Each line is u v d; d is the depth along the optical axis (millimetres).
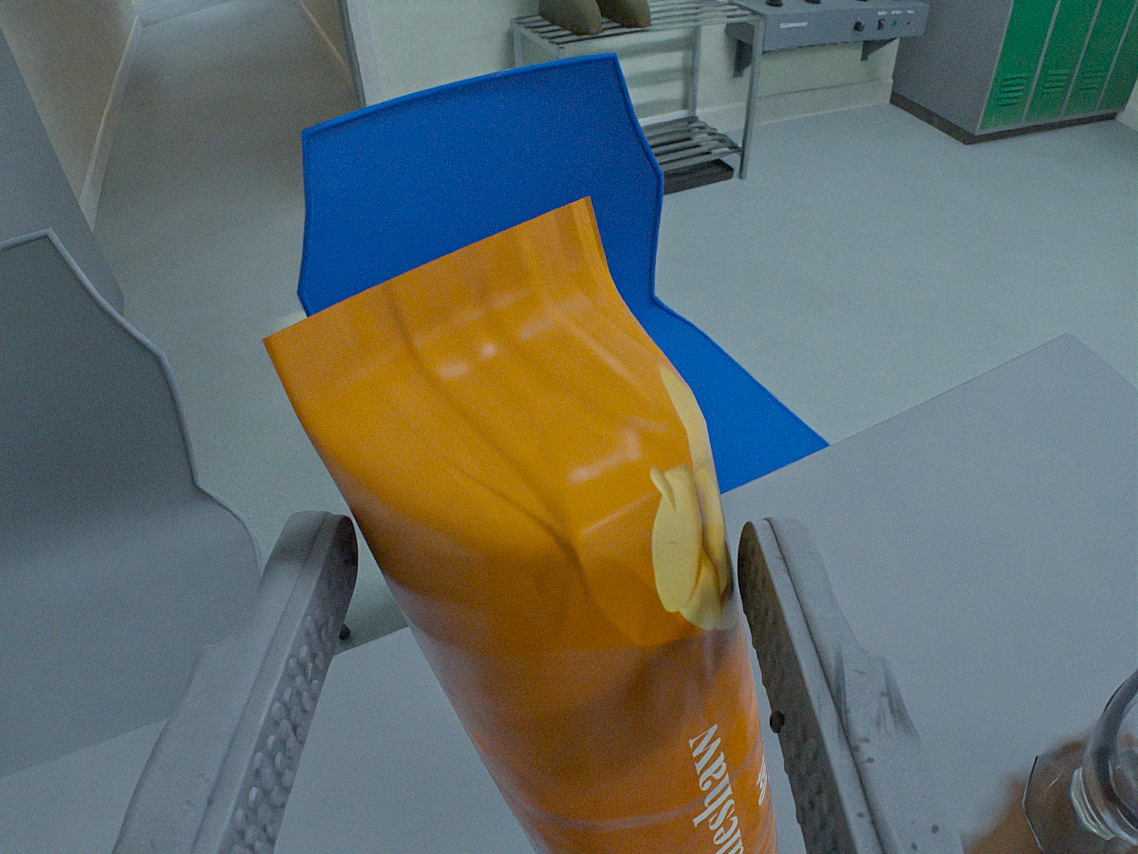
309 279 653
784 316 1633
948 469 394
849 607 338
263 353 1610
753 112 1927
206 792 75
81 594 662
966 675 308
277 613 103
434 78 1809
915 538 363
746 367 1518
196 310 1745
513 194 738
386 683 320
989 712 294
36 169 1301
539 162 729
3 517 637
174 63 3385
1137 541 350
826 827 82
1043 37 2035
